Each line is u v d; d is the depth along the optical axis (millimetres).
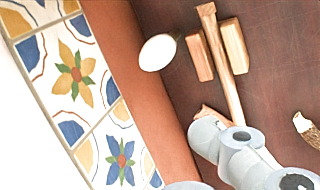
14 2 193
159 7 345
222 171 110
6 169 169
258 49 331
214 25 308
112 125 278
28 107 196
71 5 252
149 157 329
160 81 401
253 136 108
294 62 323
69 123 226
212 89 377
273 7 301
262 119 374
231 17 323
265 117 371
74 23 252
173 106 425
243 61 307
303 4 288
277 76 339
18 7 196
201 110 378
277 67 333
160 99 391
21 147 184
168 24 352
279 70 334
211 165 443
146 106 353
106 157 260
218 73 334
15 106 186
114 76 302
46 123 209
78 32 256
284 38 314
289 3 293
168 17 348
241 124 352
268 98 357
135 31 362
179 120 436
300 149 377
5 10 185
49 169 202
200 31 320
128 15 353
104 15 305
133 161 298
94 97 261
